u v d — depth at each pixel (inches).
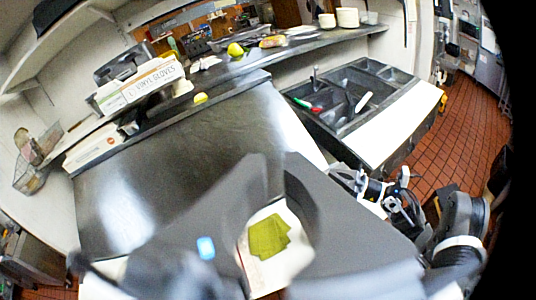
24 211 20.00
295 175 3.01
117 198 25.58
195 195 23.53
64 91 32.49
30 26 20.48
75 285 49.31
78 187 28.20
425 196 30.63
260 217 20.70
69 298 43.11
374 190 11.80
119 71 26.45
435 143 38.31
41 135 32.24
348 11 30.05
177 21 33.26
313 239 2.35
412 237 8.21
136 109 32.43
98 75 25.65
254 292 13.90
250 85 28.64
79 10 16.98
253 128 25.94
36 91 29.32
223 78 31.34
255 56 33.63
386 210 11.16
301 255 15.20
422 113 20.61
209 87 31.65
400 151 25.02
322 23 35.86
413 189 35.30
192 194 23.66
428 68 37.57
